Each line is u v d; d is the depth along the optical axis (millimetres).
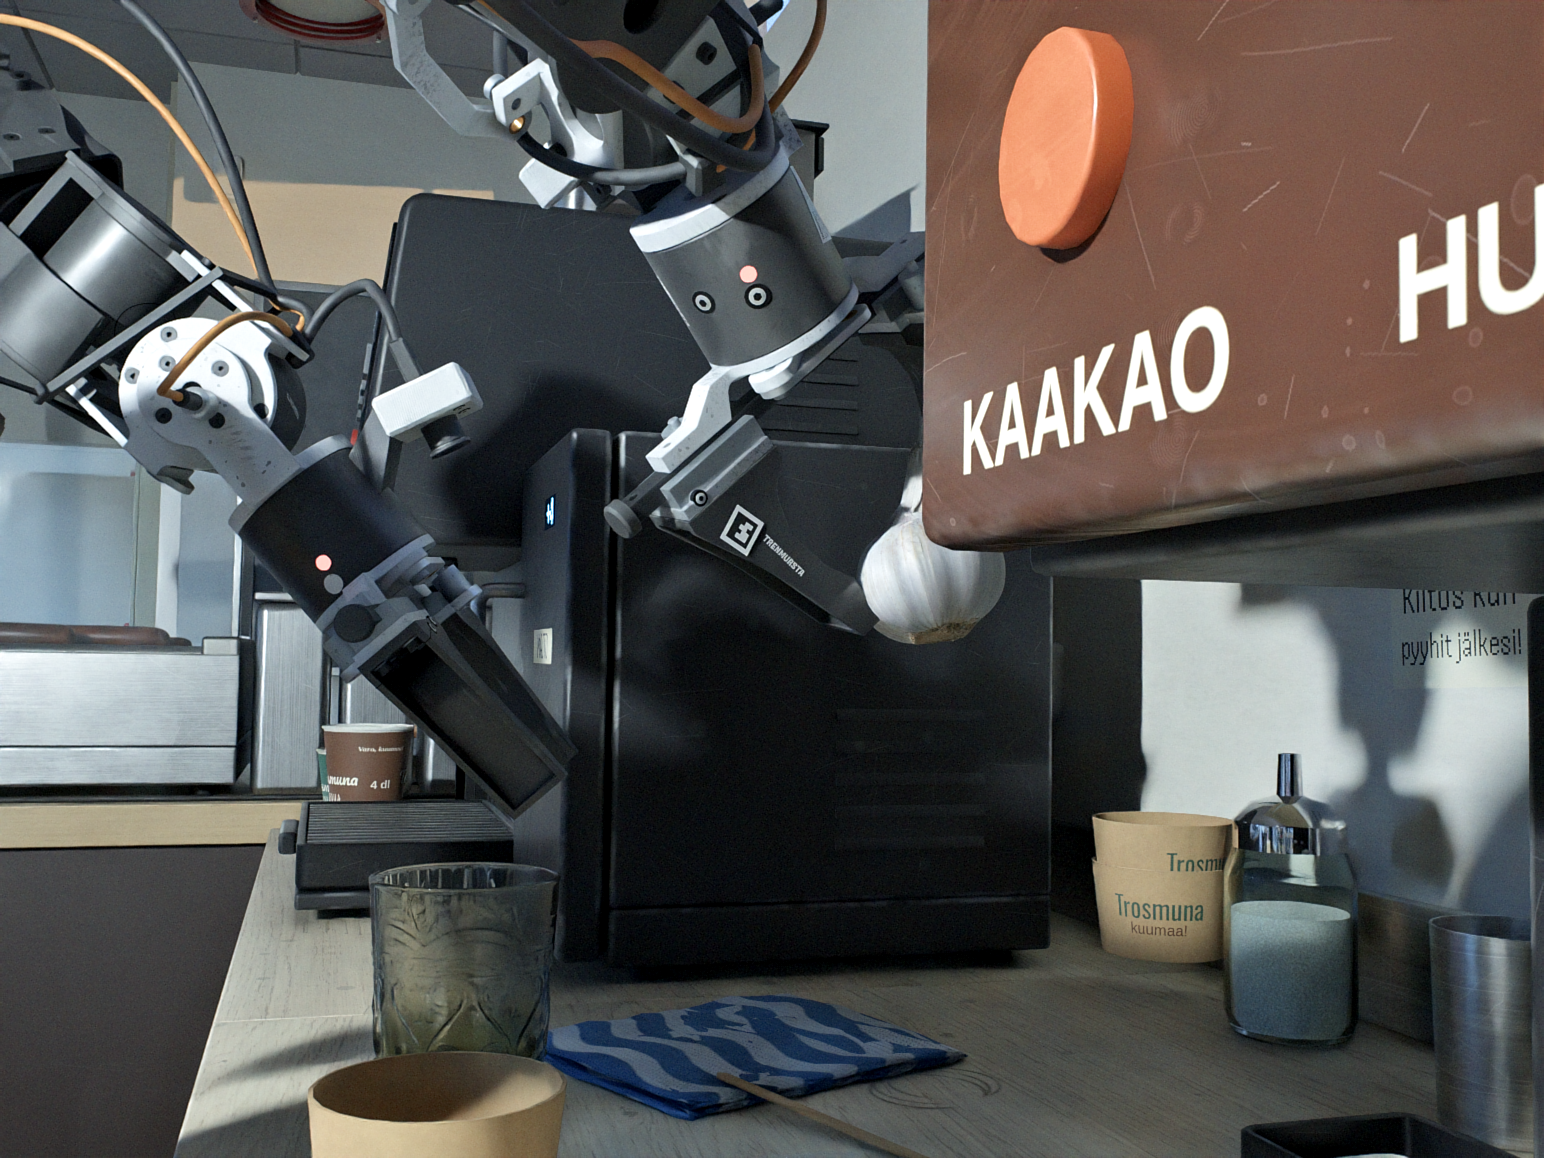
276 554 556
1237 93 185
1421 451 154
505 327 1112
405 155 3709
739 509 484
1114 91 208
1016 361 242
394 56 406
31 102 621
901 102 1573
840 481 924
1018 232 229
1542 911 315
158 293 589
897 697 928
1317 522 204
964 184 264
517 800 555
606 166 458
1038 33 238
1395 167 157
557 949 861
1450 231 148
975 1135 604
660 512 489
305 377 3605
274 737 1764
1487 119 144
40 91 629
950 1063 713
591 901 865
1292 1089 678
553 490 933
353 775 1432
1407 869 807
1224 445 185
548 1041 713
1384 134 158
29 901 1637
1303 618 900
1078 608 1168
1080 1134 608
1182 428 194
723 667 896
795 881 902
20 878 1636
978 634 946
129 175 3815
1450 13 150
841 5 1774
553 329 1123
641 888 874
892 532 523
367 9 3200
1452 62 149
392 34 399
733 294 467
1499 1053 597
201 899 1689
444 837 1139
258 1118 611
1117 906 853
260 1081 664
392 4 385
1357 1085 687
